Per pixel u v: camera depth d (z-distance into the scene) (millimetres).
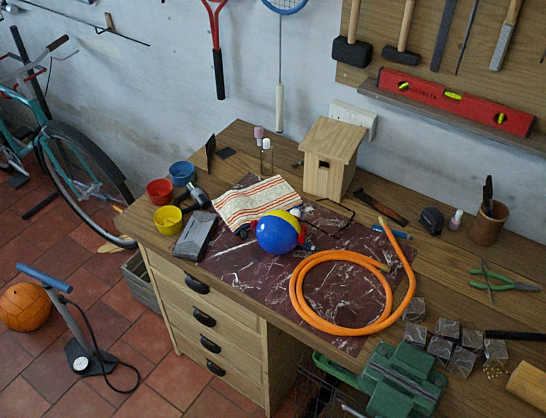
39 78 2476
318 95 1446
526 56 1006
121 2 1709
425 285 1187
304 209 1377
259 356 1449
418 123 1298
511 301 1149
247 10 1401
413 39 1136
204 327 1572
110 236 2358
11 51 2481
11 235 2467
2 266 2320
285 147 1582
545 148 1055
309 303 1152
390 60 1208
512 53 1020
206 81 1706
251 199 1382
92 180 2770
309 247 1262
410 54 1141
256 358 1482
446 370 1023
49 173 2303
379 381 885
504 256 1249
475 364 1034
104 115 2301
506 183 1252
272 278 1205
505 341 1072
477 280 1195
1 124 2324
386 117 1347
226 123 1784
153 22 1672
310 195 1420
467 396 982
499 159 1219
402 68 1202
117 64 1971
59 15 1997
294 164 1501
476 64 1083
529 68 1018
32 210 2562
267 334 1313
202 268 1229
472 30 1041
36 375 1917
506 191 1268
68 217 2559
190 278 1356
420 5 1075
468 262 1236
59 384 1891
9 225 2518
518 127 1076
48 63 2317
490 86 1095
